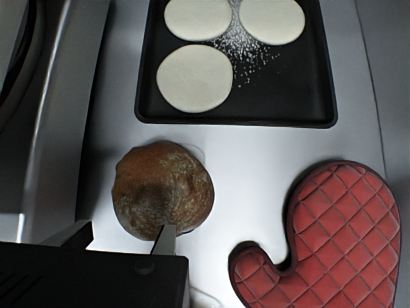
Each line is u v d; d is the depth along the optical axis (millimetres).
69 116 211
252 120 244
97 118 268
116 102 271
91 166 256
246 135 261
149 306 54
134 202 191
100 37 260
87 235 134
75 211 247
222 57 268
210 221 243
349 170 226
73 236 119
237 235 240
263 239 239
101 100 272
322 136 260
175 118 263
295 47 282
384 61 251
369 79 274
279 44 275
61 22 192
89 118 268
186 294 68
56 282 60
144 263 70
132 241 240
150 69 273
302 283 205
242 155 257
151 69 275
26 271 63
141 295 58
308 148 257
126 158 213
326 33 288
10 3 133
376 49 264
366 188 220
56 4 195
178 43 285
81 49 222
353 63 279
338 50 283
